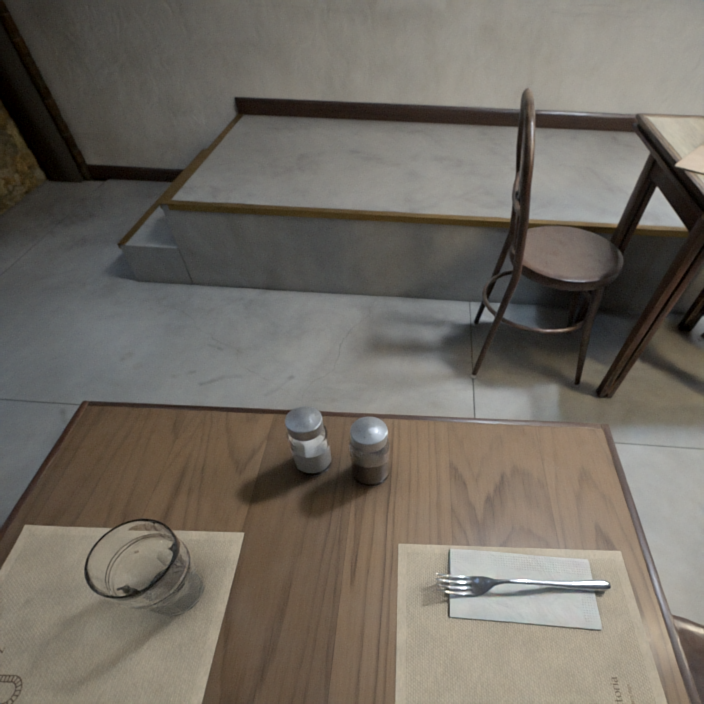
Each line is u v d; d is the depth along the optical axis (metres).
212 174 1.956
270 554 0.475
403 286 2.010
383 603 0.445
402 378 1.733
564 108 2.309
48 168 2.692
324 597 0.448
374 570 0.466
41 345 1.820
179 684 0.398
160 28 2.173
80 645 0.417
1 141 2.448
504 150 2.177
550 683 0.403
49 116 2.485
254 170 1.989
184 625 0.429
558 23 2.044
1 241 2.313
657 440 1.562
